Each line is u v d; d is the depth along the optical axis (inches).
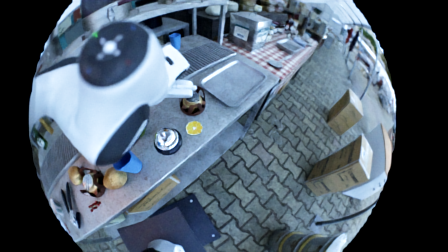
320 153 49.00
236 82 23.94
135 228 15.14
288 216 35.19
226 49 29.47
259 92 23.08
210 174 43.82
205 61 25.59
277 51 36.95
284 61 33.68
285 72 30.39
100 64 2.84
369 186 21.81
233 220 35.42
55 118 3.41
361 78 115.68
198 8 36.39
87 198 11.04
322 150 49.83
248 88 23.27
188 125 18.52
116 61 3.04
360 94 85.20
